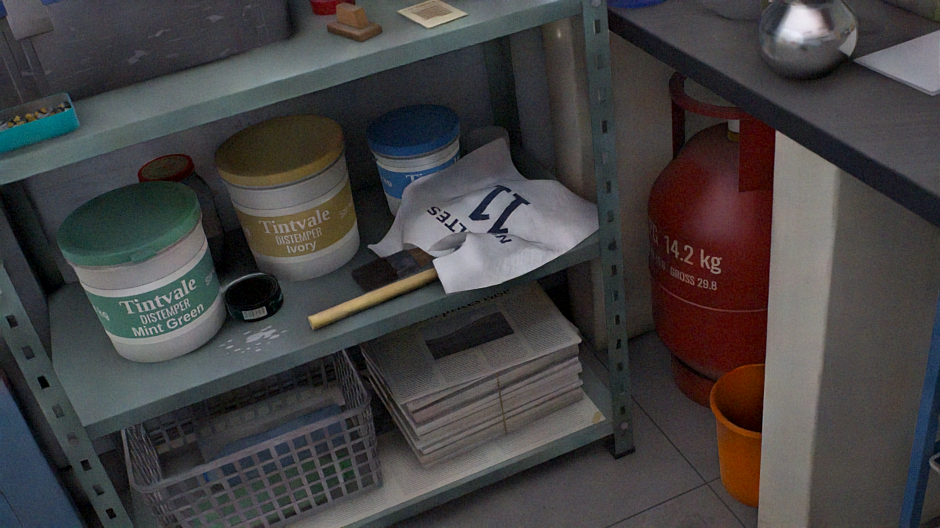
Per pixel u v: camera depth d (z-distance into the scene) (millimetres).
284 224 1476
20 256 1594
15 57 1167
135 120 1153
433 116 1626
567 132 1787
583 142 1758
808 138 1068
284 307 1490
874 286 1226
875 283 1223
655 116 1792
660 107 1786
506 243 1496
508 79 1755
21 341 1228
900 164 964
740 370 1659
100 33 1194
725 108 1504
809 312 1245
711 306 1674
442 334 1746
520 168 1739
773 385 1393
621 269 1563
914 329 1304
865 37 1211
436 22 1271
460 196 1593
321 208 1484
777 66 1129
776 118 1111
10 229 1565
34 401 1733
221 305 1472
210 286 1430
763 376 1669
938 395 1144
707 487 1707
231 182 1451
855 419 1354
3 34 1145
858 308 1235
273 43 1297
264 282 1499
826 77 1137
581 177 1799
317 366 1936
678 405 1879
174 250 1344
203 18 1239
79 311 1558
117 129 1147
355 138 1723
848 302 1221
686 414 1857
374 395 1883
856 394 1326
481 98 1781
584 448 1822
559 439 1723
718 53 1229
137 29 1211
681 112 1677
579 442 1733
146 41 1223
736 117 1500
